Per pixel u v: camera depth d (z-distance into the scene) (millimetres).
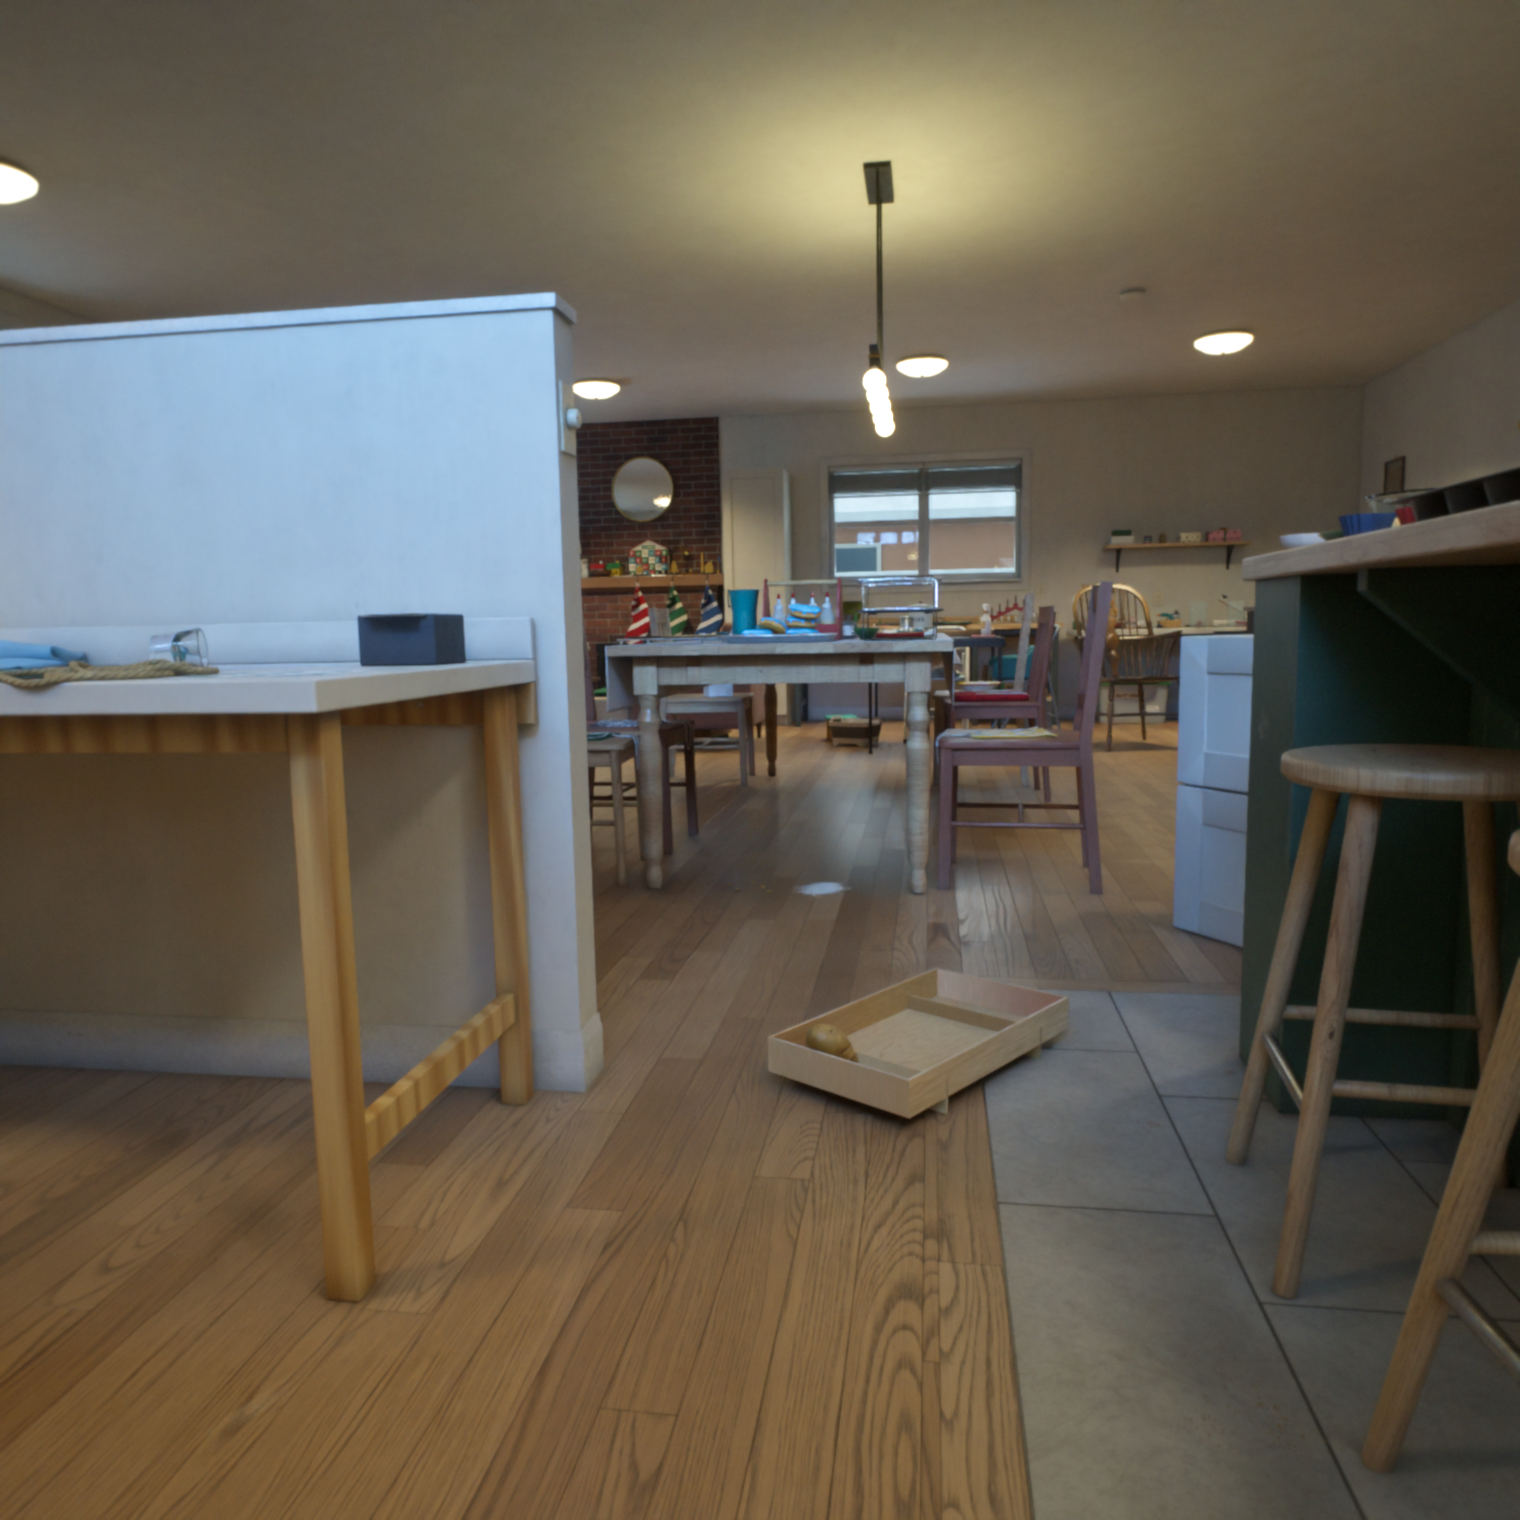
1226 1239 1480
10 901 2141
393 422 1906
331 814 1312
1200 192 4800
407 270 5622
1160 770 6110
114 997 2131
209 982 2094
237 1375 1246
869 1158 1725
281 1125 1883
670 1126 1849
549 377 1855
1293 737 1780
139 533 2005
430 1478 1088
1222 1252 1450
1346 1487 1055
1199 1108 1878
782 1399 1190
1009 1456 1102
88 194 4586
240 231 5037
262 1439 1146
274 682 1230
